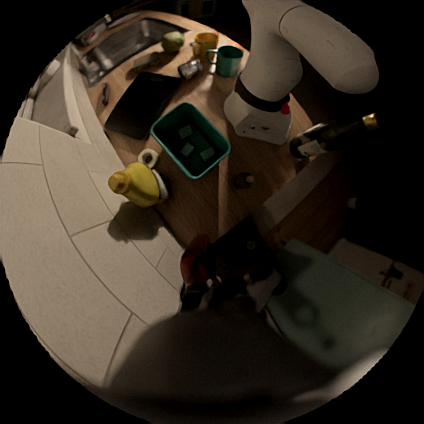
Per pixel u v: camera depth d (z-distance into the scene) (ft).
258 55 0.460
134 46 1.270
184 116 1.067
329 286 2.074
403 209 5.430
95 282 0.303
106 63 1.245
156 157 1.129
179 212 1.272
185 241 1.309
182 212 1.275
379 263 2.624
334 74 0.242
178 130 1.123
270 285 0.264
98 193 0.585
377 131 5.078
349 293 1.582
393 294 0.681
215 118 1.203
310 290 2.357
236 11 2.103
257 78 0.616
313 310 1.915
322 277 2.384
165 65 1.040
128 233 0.658
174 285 0.715
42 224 0.197
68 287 0.198
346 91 0.286
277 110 0.897
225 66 0.961
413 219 3.588
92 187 0.555
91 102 0.970
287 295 2.681
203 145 1.220
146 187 0.684
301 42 0.222
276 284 0.268
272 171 1.327
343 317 1.312
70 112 0.468
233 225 1.344
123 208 0.755
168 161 1.206
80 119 0.693
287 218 4.661
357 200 4.519
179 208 1.268
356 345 0.655
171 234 1.226
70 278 0.222
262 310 0.228
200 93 1.149
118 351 0.188
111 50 1.050
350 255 4.119
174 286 0.708
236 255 4.557
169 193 1.173
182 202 1.265
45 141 0.259
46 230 0.207
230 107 1.087
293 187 4.555
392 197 3.033
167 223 1.270
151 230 0.929
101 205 0.564
